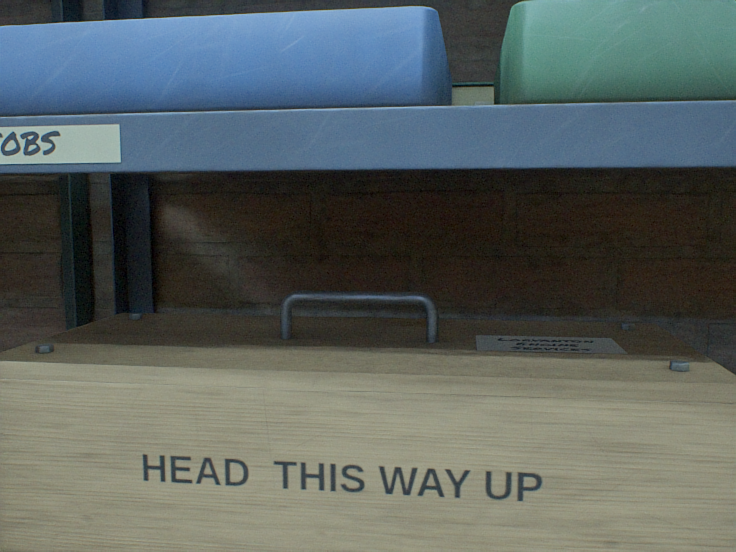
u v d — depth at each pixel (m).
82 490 0.497
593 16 0.385
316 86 0.415
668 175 0.782
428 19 0.403
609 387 0.440
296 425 0.470
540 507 0.454
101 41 0.432
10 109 0.446
